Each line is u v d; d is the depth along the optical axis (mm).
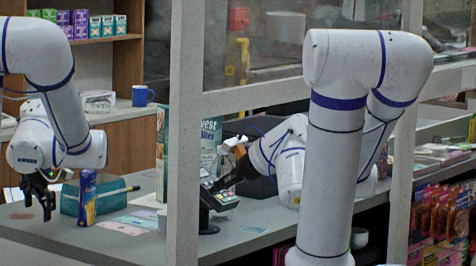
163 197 3478
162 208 3428
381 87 2328
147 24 6979
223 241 3109
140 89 5502
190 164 2797
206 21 6702
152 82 6630
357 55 2272
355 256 3721
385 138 2578
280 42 7771
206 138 3519
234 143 2969
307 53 2320
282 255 3413
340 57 2266
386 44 2288
